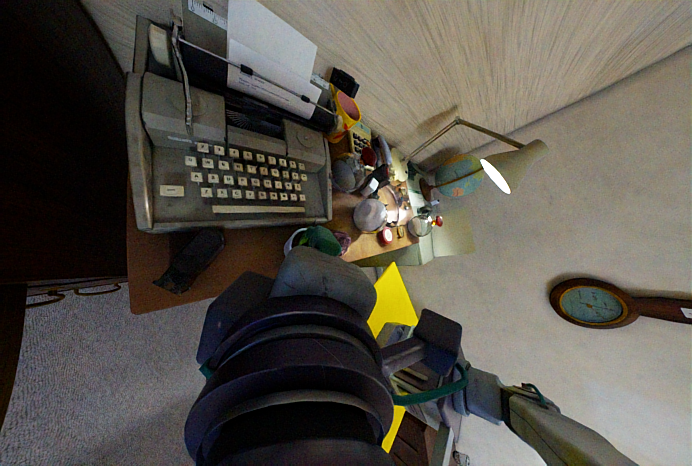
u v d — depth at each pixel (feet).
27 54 0.453
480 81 1.498
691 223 1.442
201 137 0.611
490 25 1.014
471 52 1.205
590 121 1.837
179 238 0.661
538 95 1.740
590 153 1.868
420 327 0.271
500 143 2.672
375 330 1.611
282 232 0.995
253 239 0.874
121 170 0.897
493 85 1.557
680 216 1.470
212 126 0.617
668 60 1.486
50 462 1.237
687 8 1.142
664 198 1.515
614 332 1.779
